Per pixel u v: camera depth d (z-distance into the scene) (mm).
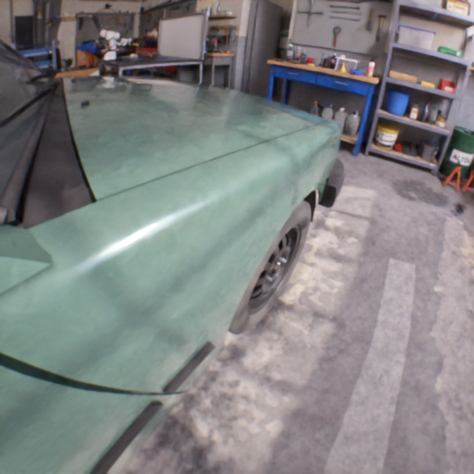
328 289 814
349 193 1628
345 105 2730
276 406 252
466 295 711
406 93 2274
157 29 4077
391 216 1398
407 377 354
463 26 1866
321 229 1215
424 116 2066
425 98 2296
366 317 669
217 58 2961
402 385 323
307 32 2654
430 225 1313
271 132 521
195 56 2770
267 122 603
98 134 234
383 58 2384
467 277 832
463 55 1944
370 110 2540
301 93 2944
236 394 267
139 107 410
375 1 2209
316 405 270
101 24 3352
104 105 346
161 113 418
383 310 703
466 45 1931
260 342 508
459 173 1814
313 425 194
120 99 421
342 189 1670
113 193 155
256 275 429
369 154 2416
